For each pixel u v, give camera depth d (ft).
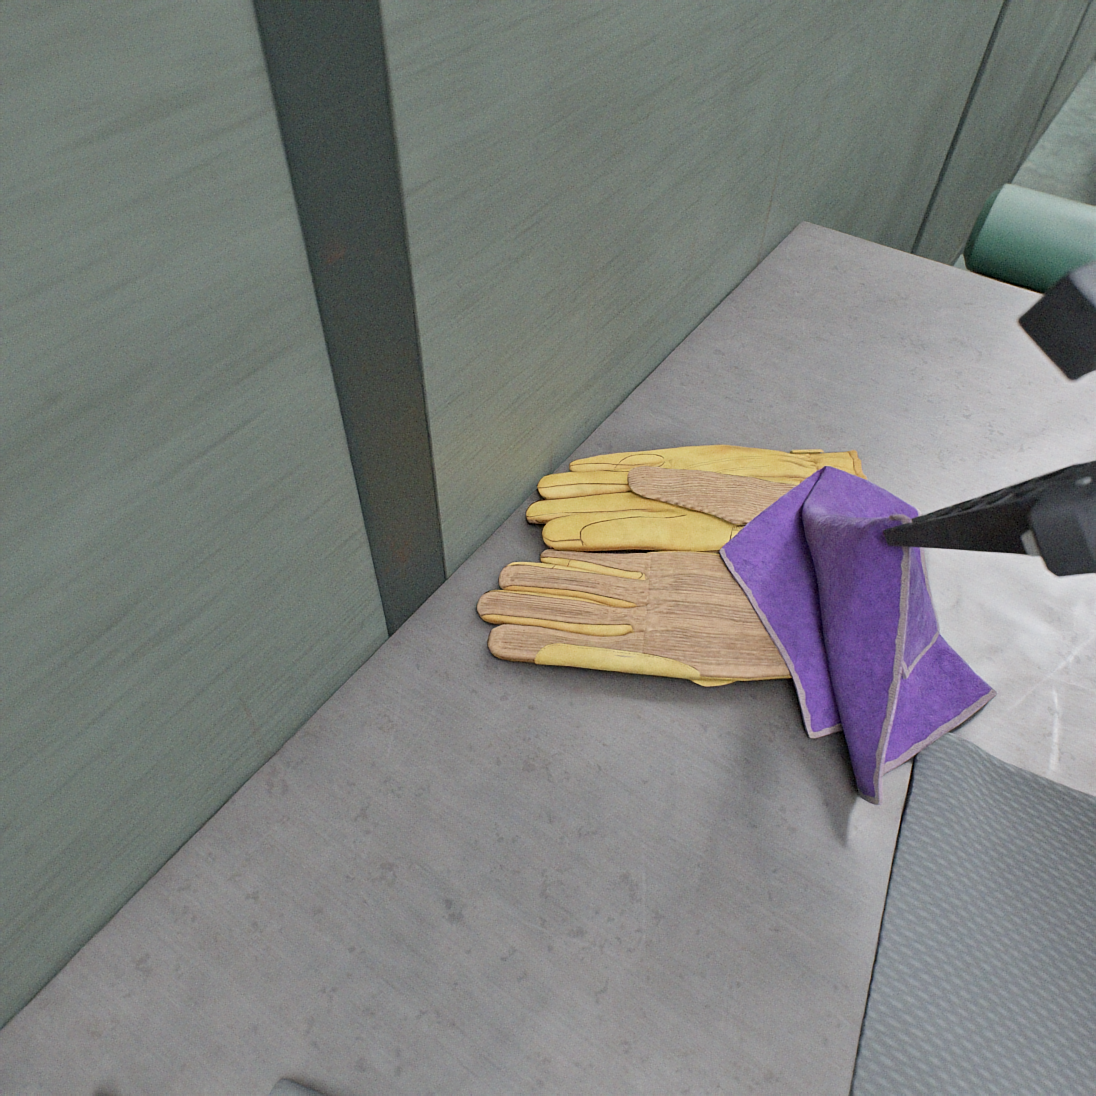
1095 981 1.369
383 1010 1.328
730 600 1.791
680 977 1.368
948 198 5.938
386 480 1.533
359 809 1.546
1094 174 9.652
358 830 1.520
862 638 1.567
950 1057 1.293
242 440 1.194
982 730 1.680
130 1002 1.329
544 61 1.394
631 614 1.770
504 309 1.629
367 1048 1.293
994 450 2.241
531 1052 1.293
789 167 2.698
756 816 1.552
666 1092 1.262
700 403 2.349
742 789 1.587
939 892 1.458
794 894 1.459
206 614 1.292
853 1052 1.301
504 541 1.992
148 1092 1.250
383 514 1.575
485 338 1.617
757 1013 1.335
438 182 1.304
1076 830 1.537
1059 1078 1.277
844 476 1.986
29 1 0.742
